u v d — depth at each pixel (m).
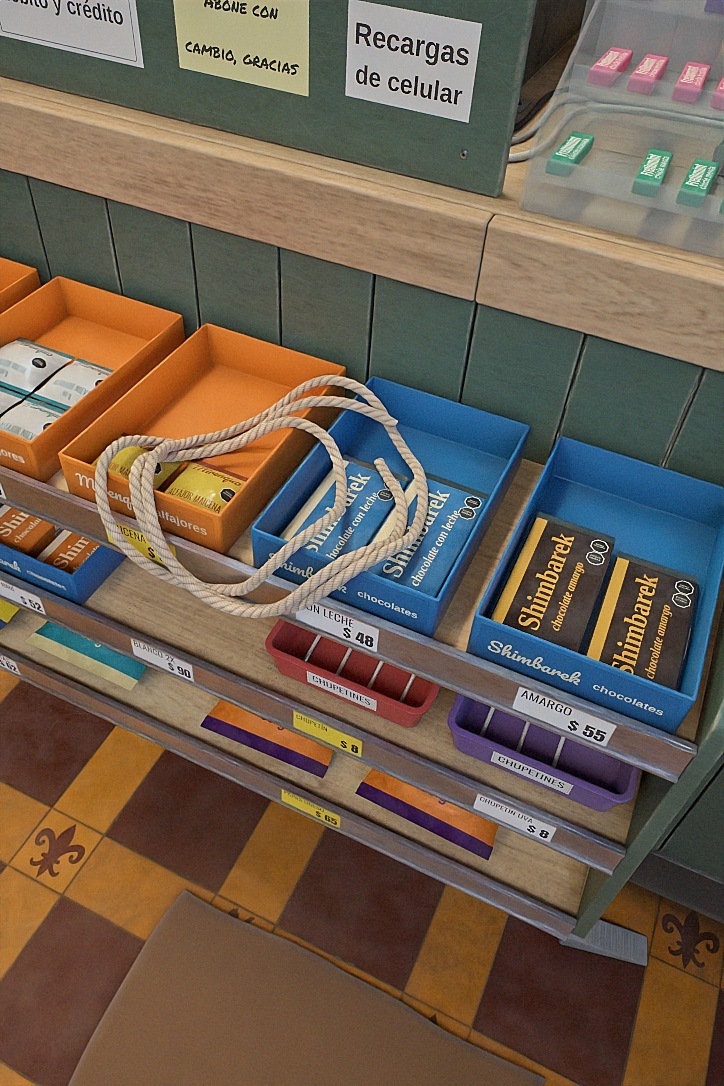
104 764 1.348
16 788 1.312
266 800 1.319
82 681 1.037
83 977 1.131
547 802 0.763
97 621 0.865
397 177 0.716
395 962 1.163
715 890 1.171
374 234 0.719
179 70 0.744
